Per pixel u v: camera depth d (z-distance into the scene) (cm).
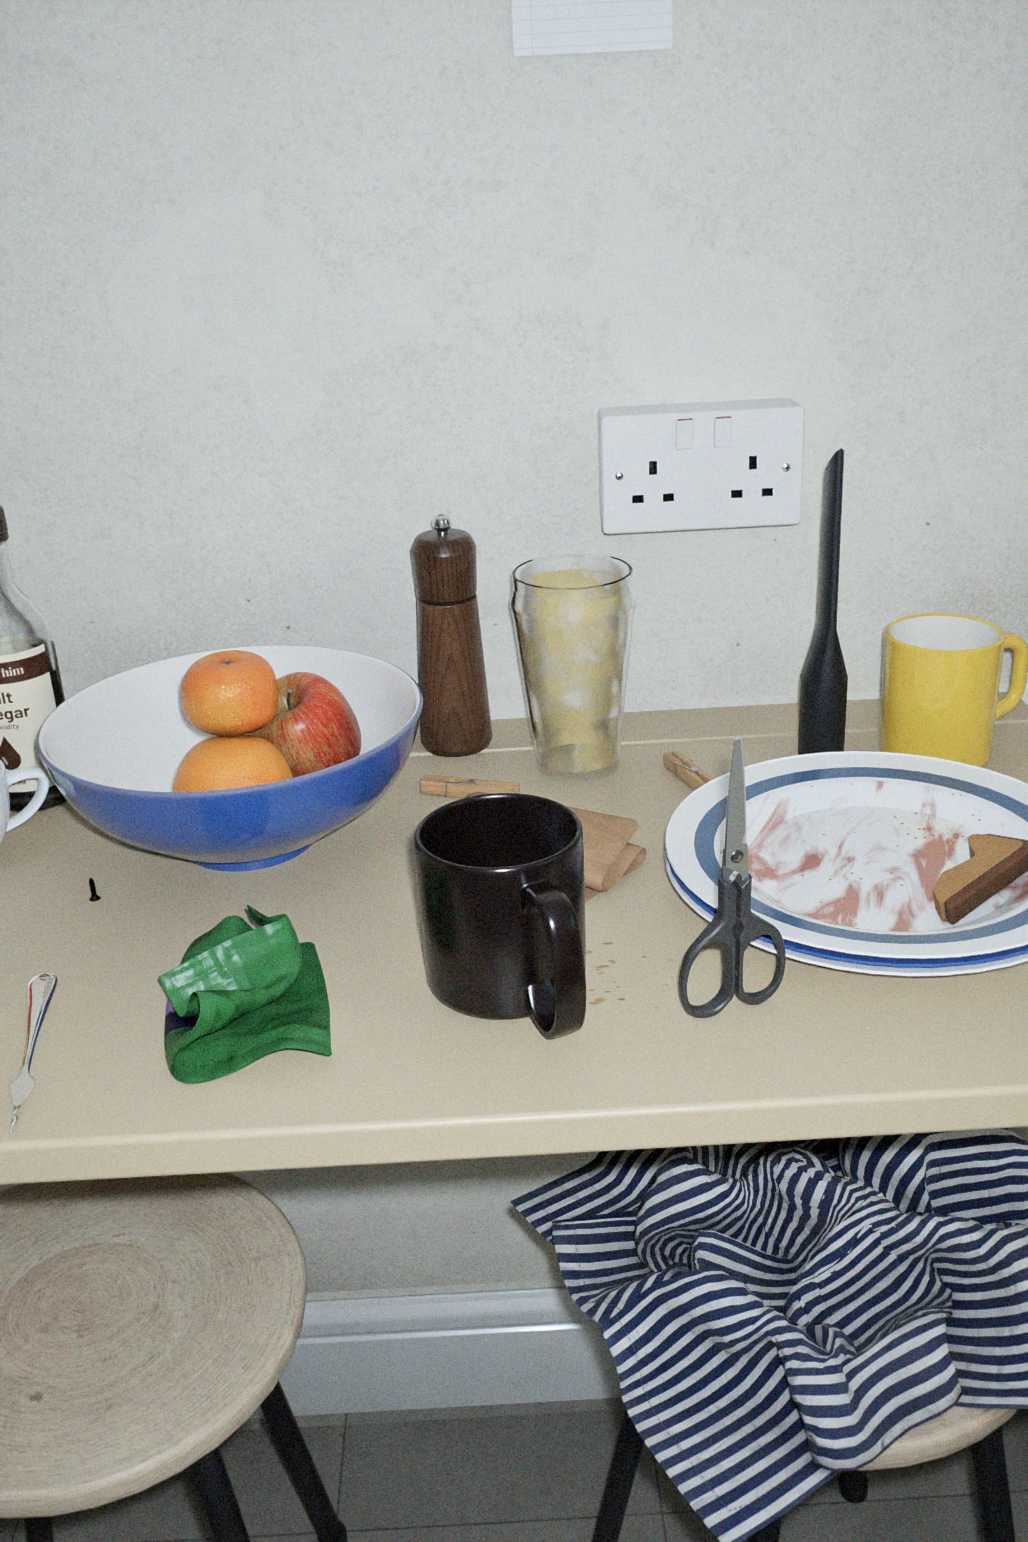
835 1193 96.5
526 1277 139.8
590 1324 141.0
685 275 101.0
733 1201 98.3
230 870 93.3
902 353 103.7
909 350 103.6
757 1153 107.3
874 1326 94.2
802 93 96.3
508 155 97.4
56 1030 77.9
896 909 82.2
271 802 83.5
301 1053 75.0
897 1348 87.7
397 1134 69.6
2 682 98.3
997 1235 92.4
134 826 84.8
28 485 105.9
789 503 104.1
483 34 94.2
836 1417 84.0
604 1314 94.5
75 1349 96.1
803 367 103.9
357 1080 72.7
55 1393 92.8
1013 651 103.7
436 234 99.4
